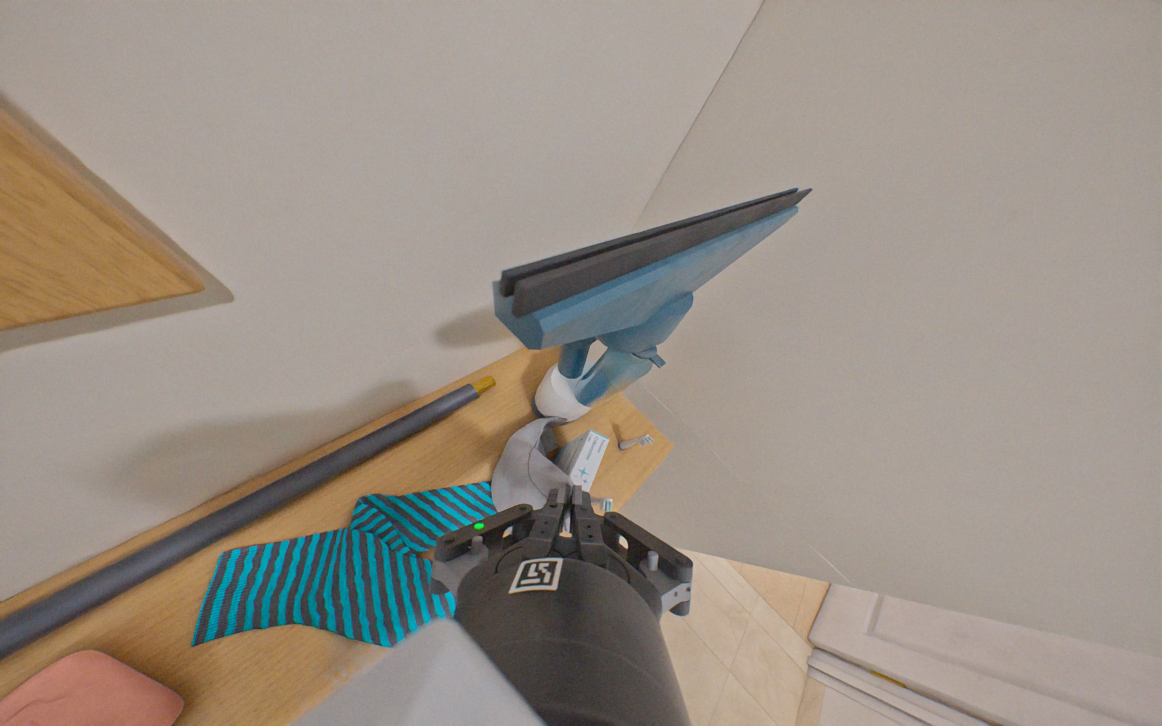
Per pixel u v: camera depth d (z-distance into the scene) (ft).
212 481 0.791
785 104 0.697
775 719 3.179
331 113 0.353
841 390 0.964
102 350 0.402
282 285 0.483
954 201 0.609
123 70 0.251
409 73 0.368
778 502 1.452
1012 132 0.527
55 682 0.582
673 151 0.898
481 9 0.362
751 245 0.682
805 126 0.695
